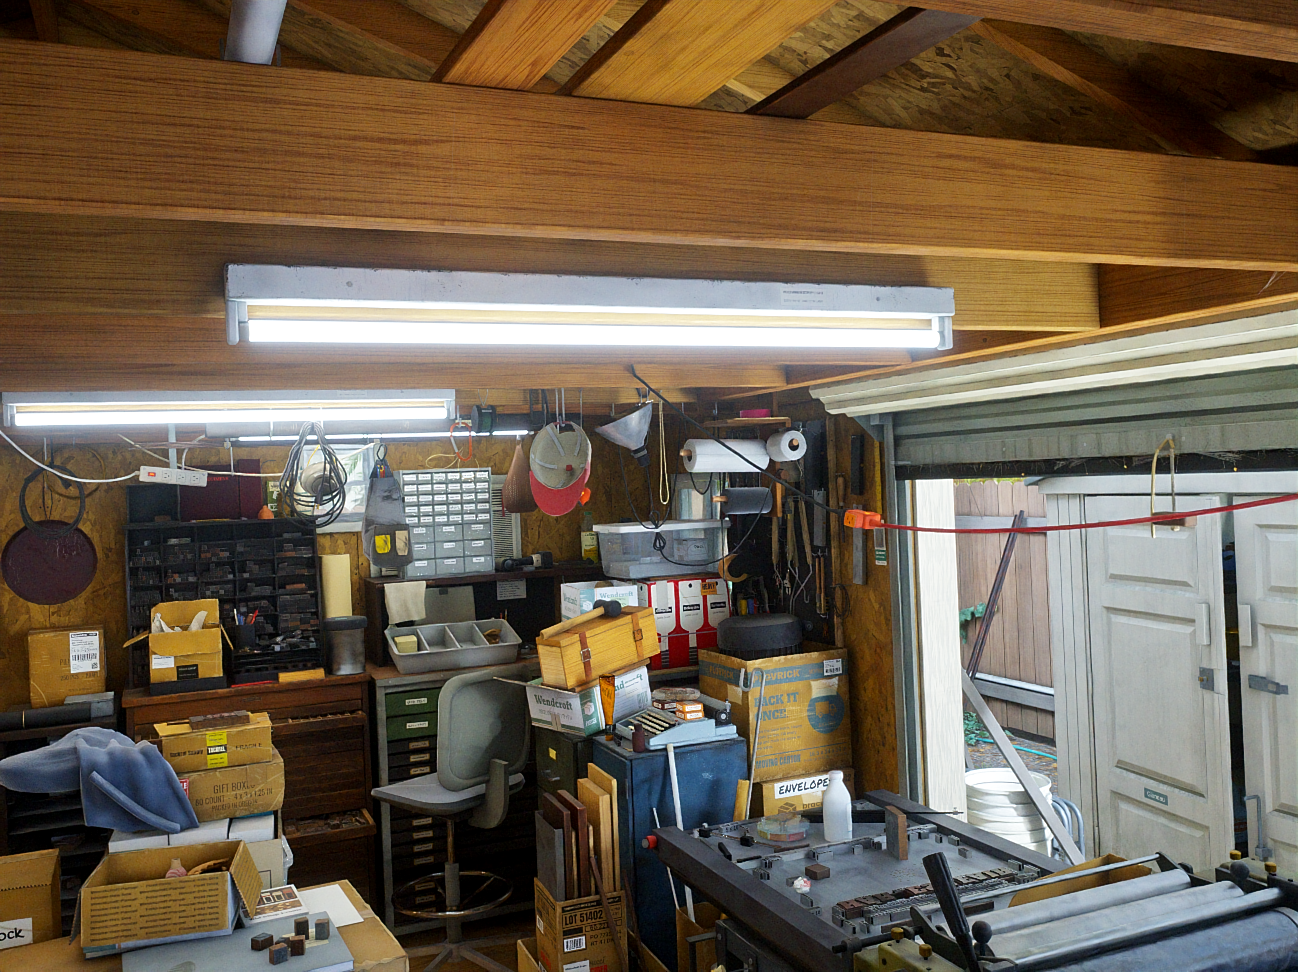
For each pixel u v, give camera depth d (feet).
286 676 14.483
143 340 6.961
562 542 17.818
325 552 16.400
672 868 9.849
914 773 11.989
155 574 14.876
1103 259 4.799
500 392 11.972
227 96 3.394
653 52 3.478
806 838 10.032
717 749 11.746
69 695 14.313
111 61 3.273
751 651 12.739
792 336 6.301
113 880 8.659
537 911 10.778
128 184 3.285
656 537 12.207
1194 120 7.889
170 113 3.332
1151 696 14.698
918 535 11.965
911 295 6.571
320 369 9.312
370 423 11.634
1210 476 13.833
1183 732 14.180
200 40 10.987
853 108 9.166
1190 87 7.617
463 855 15.175
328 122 3.508
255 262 5.321
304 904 8.662
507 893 13.722
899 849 9.373
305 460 16.309
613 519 18.161
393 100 3.588
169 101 3.331
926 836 9.890
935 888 6.398
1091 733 15.885
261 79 3.433
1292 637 13.020
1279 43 2.354
